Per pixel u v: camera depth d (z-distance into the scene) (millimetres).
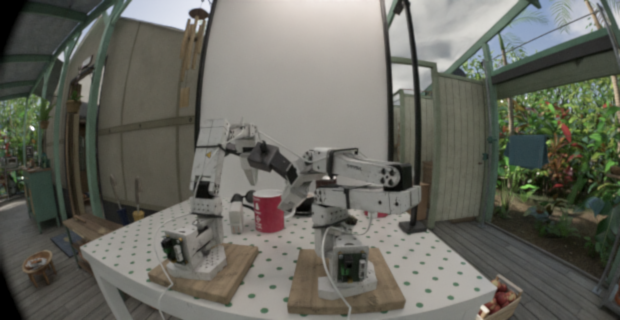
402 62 2097
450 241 1869
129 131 1196
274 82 761
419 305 214
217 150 309
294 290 241
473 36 2067
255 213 477
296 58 753
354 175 233
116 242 283
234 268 280
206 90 760
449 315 203
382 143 781
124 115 1174
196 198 296
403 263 329
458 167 2218
